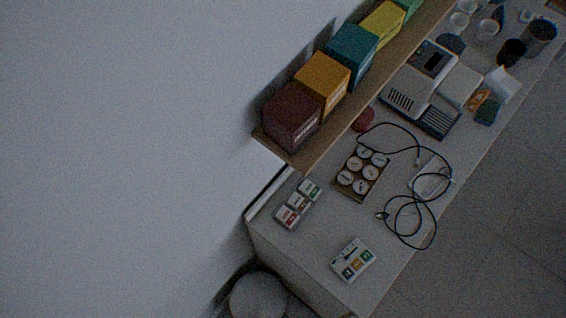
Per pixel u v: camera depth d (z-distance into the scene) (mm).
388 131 1578
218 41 686
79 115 538
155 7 529
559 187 2431
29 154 511
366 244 1414
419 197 1476
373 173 1468
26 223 583
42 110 487
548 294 2203
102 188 678
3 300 649
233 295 1864
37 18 413
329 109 1006
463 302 2193
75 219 671
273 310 1830
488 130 1574
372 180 1496
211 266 1524
